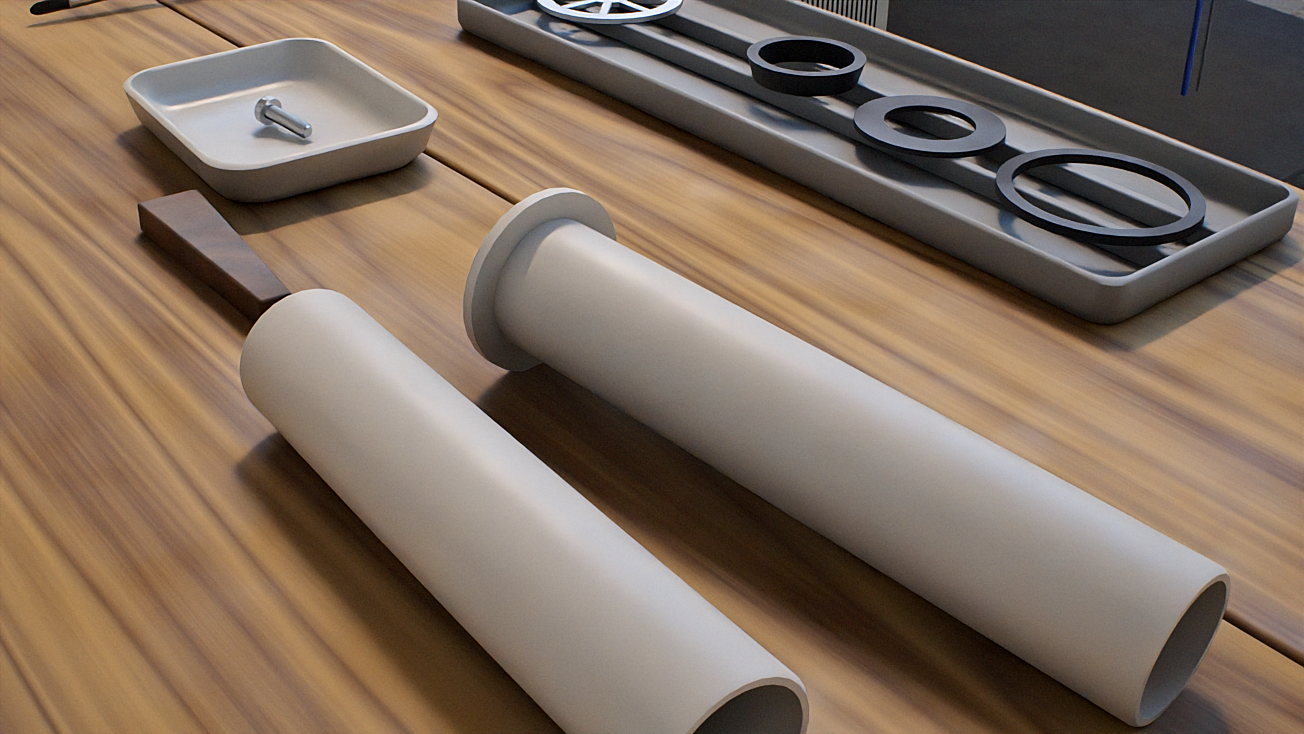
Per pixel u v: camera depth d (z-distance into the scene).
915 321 0.397
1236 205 0.455
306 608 0.296
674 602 0.250
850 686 0.279
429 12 0.613
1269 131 2.201
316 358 0.319
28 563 0.306
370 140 0.457
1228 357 0.383
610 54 0.561
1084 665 0.261
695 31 0.575
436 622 0.293
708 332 0.320
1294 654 0.286
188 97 0.517
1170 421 0.357
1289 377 0.375
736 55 0.562
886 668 0.283
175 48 0.577
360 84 0.512
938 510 0.279
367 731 0.267
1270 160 2.105
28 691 0.273
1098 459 0.343
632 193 0.463
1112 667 0.256
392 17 0.608
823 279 0.417
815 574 0.307
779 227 0.444
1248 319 0.401
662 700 0.234
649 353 0.324
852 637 0.291
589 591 0.253
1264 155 2.120
